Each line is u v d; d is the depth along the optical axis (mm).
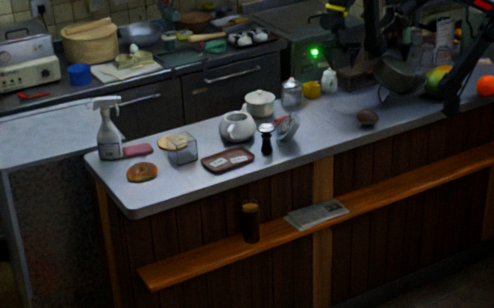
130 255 2650
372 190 3069
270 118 2934
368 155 3035
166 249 2719
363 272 3305
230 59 3956
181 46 4042
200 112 4031
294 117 2709
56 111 3308
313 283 3175
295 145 2740
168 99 3903
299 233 2837
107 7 4136
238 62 4026
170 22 3914
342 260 3206
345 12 2898
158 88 3848
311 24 4305
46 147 3024
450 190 3377
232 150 2711
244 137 2745
